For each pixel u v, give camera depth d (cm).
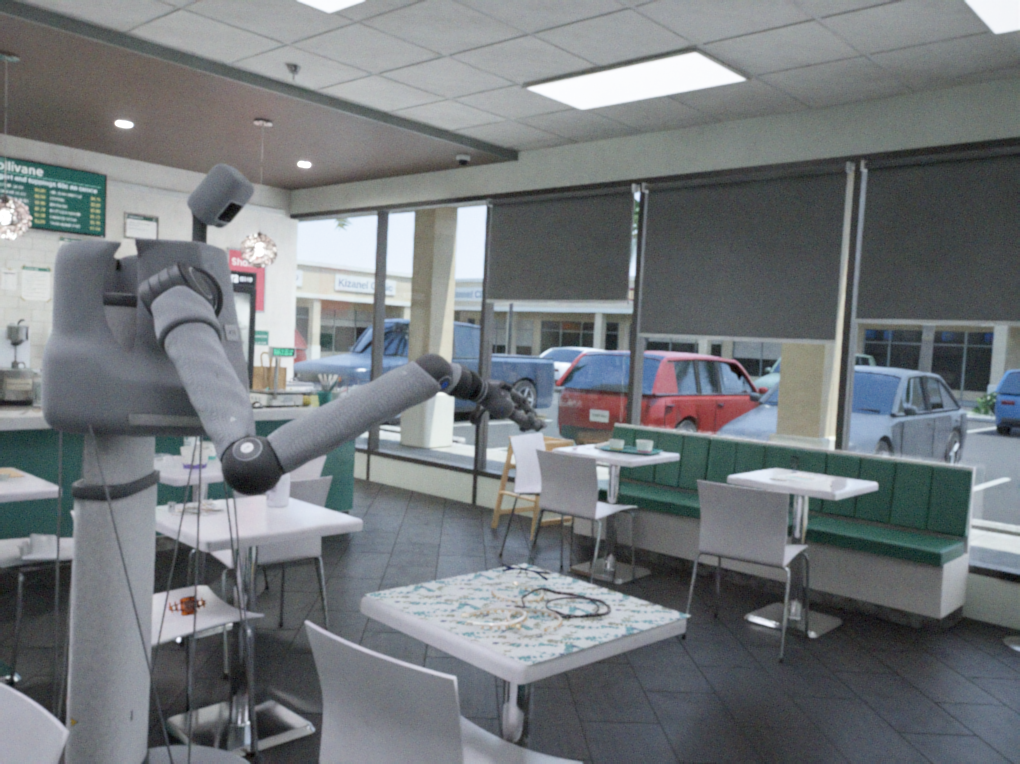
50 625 408.7
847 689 378.6
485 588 229.8
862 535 483.6
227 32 467.1
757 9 399.5
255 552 307.3
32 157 749.9
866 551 478.6
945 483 493.1
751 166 581.6
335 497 645.1
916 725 345.8
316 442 176.5
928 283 507.0
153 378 212.8
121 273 246.3
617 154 654.0
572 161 682.4
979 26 409.6
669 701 354.7
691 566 561.1
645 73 492.5
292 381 921.1
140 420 212.1
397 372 187.0
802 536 463.8
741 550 420.4
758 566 526.1
